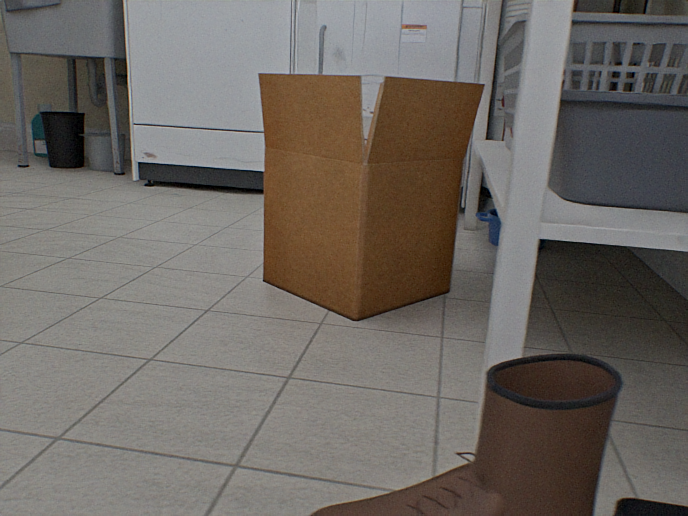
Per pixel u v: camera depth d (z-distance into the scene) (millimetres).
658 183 751
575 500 533
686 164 736
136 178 2483
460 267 1551
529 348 1065
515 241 665
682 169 739
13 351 950
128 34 2321
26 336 1007
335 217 1137
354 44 2133
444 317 1193
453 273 1495
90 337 1015
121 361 935
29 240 1591
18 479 651
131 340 1012
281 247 1280
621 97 707
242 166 2375
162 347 991
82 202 2112
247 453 717
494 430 513
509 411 497
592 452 526
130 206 2088
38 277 1304
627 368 1005
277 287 1315
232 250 1598
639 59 1590
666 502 669
